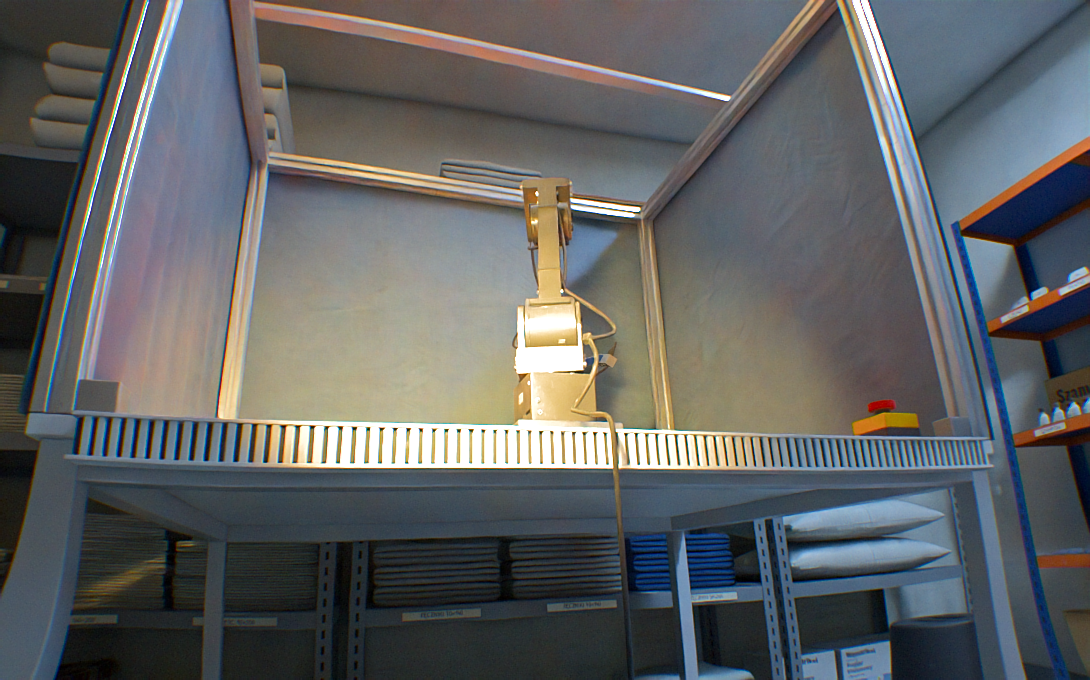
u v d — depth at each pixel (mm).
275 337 1616
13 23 2215
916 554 2121
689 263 1839
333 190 1799
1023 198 2223
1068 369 2302
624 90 2729
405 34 1376
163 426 557
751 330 1532
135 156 679
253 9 1263
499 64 2560
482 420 1716
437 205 1891
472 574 1794
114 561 1535
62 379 571
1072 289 1918
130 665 1795
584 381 775
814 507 1215
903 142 1083
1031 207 2285
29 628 504
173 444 553
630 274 2035
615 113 2863
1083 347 2246
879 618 2519
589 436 683
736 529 2307
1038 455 2406
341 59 2490
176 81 938
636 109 2845
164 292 1011
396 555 1754
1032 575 1986
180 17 921
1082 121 2281
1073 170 2051
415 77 2605
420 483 649
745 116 1619
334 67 2528
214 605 1336
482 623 2127
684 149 3075
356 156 2572
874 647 2083
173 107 939
